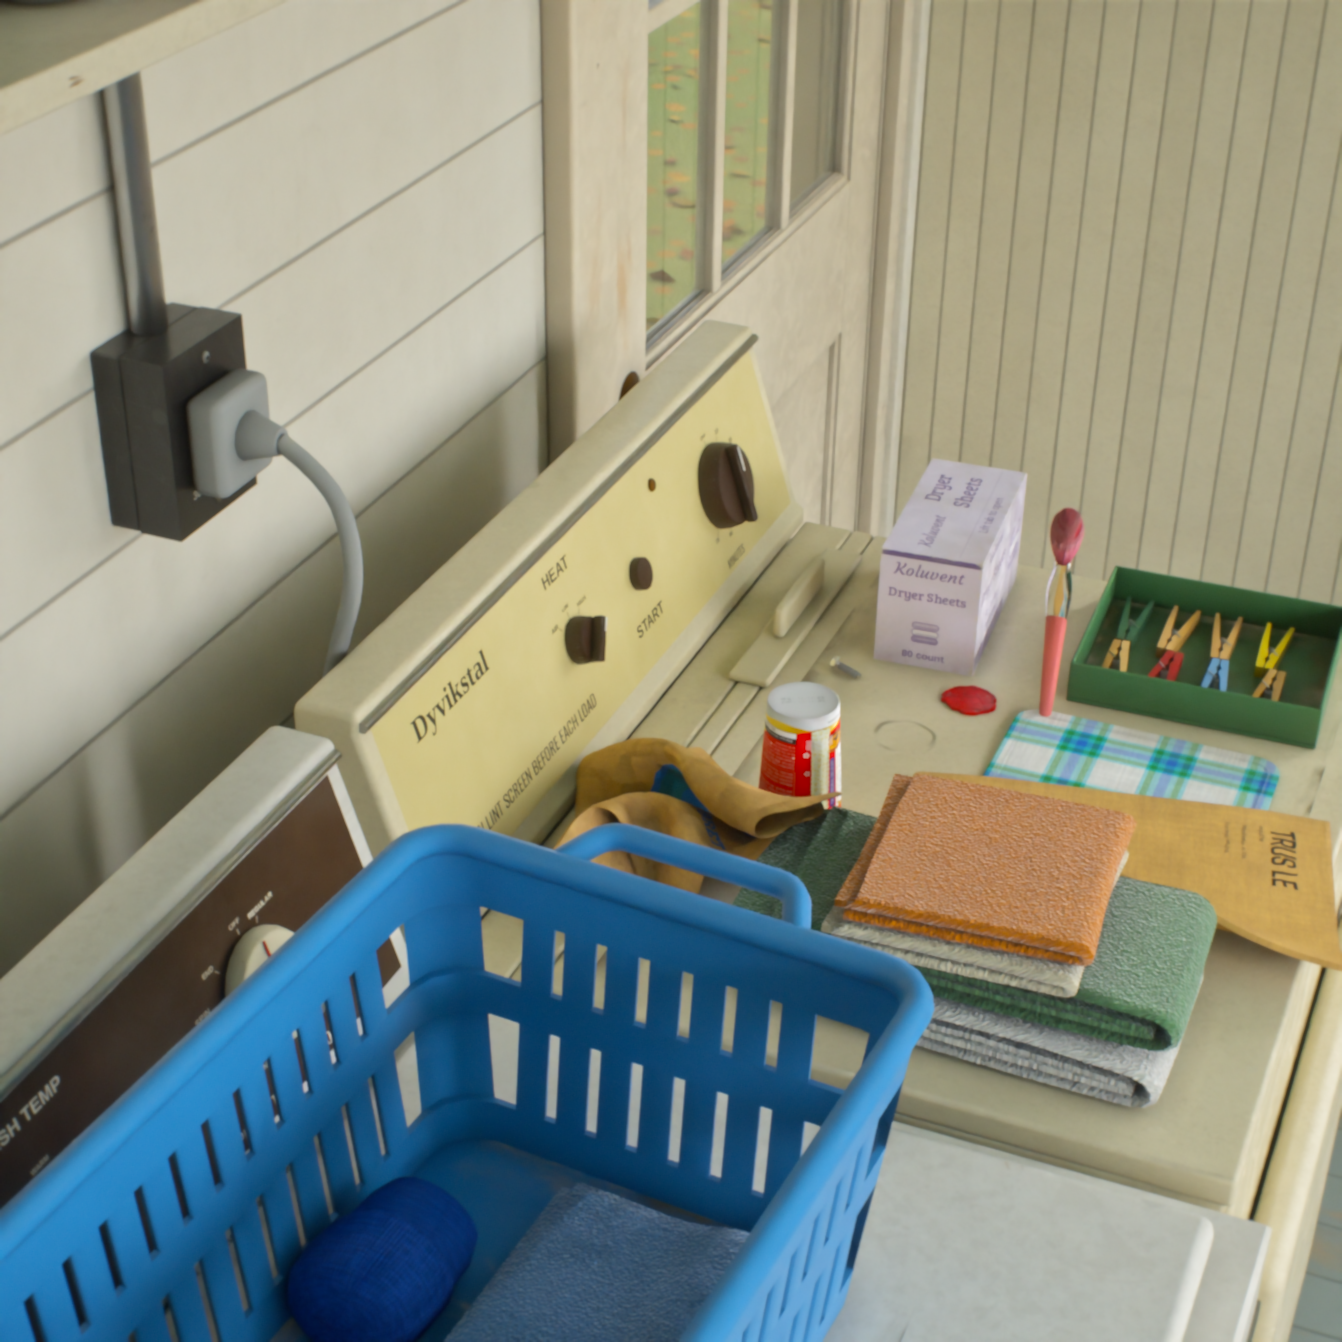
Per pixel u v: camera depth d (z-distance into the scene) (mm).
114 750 1535
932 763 1721
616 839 1244
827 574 1952
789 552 1999
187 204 1476
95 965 1224
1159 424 2965
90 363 1415
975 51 2820
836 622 1897
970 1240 1270
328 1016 1203
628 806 1582
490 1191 1290
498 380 1966
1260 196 2773
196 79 1455
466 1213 1225
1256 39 2686
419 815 1498
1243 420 2919
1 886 1448
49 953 1232
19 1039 1172
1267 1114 1503
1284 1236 1543
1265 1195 1578
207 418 1419
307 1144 1199
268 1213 1178
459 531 1959
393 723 1478
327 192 1635
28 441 1375
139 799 1577
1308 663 1846
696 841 1530
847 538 2028
